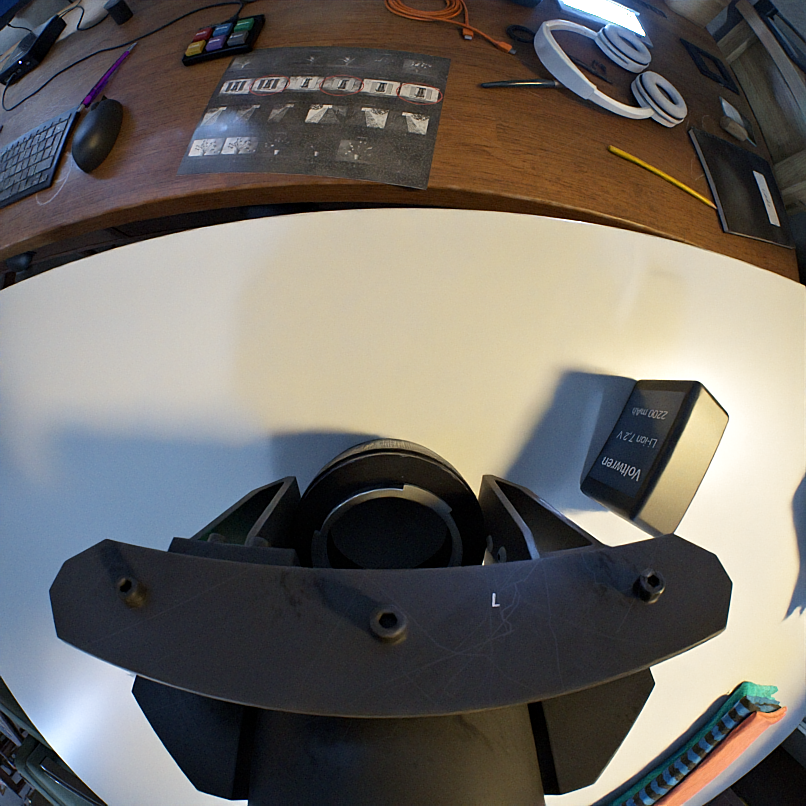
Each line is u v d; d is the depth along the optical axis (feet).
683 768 0.423
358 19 0.821
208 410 0.402
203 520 0.409
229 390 0.402
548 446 0.426
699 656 0.481
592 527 0.437
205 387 0.400
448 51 0.850
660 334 0.428
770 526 0.471
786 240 0.927
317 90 0.839
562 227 0.412
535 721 0.166
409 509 0.421
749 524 0.464
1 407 0.375
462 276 0.409
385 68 0.844
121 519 0.402
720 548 0.461
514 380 0.419
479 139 0.878
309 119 0.846
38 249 1.164
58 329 0.379
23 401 0.379
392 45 0.839
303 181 0.862
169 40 0.770
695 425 0.308
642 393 0.396
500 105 0.873
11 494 0.384
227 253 0.392
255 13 0.790
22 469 0.385
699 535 0.454
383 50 0.838
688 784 0.390
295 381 0.406
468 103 0.868
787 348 0.449
